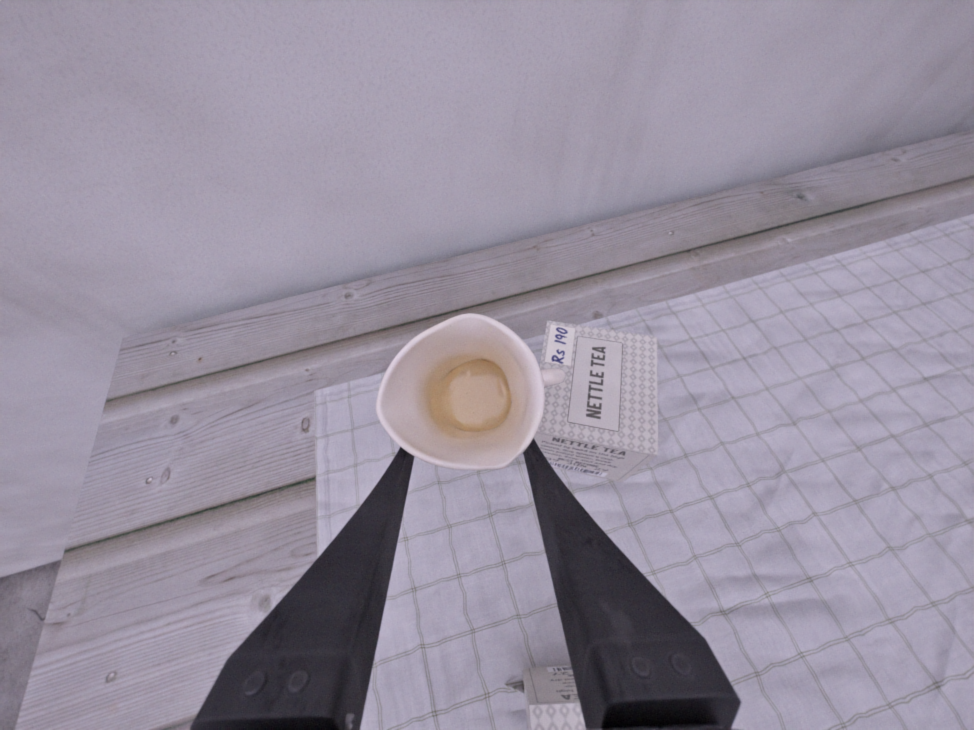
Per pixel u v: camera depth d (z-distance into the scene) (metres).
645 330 0.406
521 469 0.337
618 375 0.280
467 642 0.275
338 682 0.082
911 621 0.267
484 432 0.215
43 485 0.725
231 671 0.084
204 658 0.280
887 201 0.487
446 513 0.322
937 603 0.271
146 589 0.306
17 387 0.503
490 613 0.284
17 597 1.042
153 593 0.305
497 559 0.302
